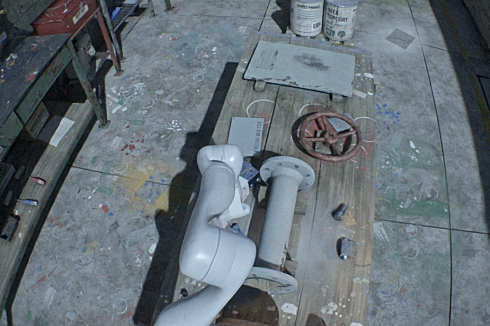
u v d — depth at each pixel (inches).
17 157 86.14
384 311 67.83
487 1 112.44
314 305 42.04
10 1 74.64
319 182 52.34
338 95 60.89
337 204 50.08
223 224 39.17
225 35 124.87
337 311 41.32
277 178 46.43
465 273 70.20
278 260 40.08
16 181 81.36
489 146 90.99
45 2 89.63
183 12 137.20
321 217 49.08
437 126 96.08
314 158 54.85
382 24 127.62
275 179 46.64
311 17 107.44
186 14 135.99
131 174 91.57
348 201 50.24
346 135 54.05
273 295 43.17
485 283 67.88
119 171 92.34
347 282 43.43
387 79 108.16
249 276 38.78
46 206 86.95
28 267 76.58
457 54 117.09
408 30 125.38
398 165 88.84
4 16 74.36
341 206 49.86
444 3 141.84
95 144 98.22
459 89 105.41
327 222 48.58
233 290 20.99
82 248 79.72
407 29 125.79
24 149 87.64
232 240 20.91
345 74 62.93
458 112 99.23
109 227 82.88
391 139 93.94
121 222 83.57
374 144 55.87
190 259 19.78
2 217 73.83
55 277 75.23
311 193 51.36
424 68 111.54
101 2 99.16
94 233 82.02
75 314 70.01
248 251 20.90
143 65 117.75
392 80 107.86
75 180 91.42
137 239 80.85
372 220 48.26
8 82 66.76
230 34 125.08
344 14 103.39
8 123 61.12
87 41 101.60
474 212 79.12
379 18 130.32
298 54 66.69
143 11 141.03
